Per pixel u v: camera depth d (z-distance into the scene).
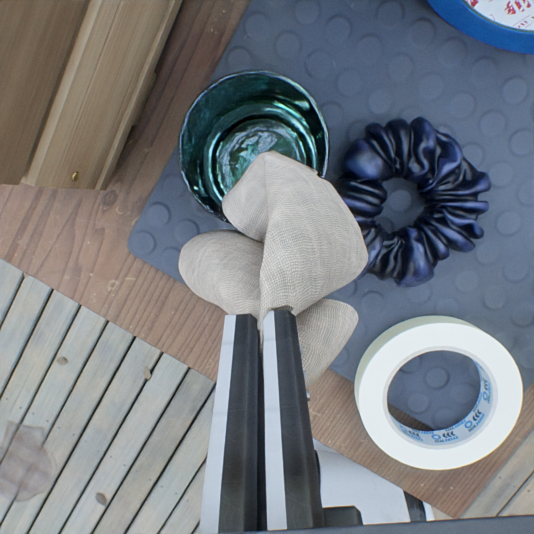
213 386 1.160
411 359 0.296
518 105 0.261
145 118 0.283
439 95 0.263
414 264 0.247
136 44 0.224
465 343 0.273
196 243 0.204
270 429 0.074
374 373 0.281
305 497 0.062
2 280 1.144
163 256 0.296
